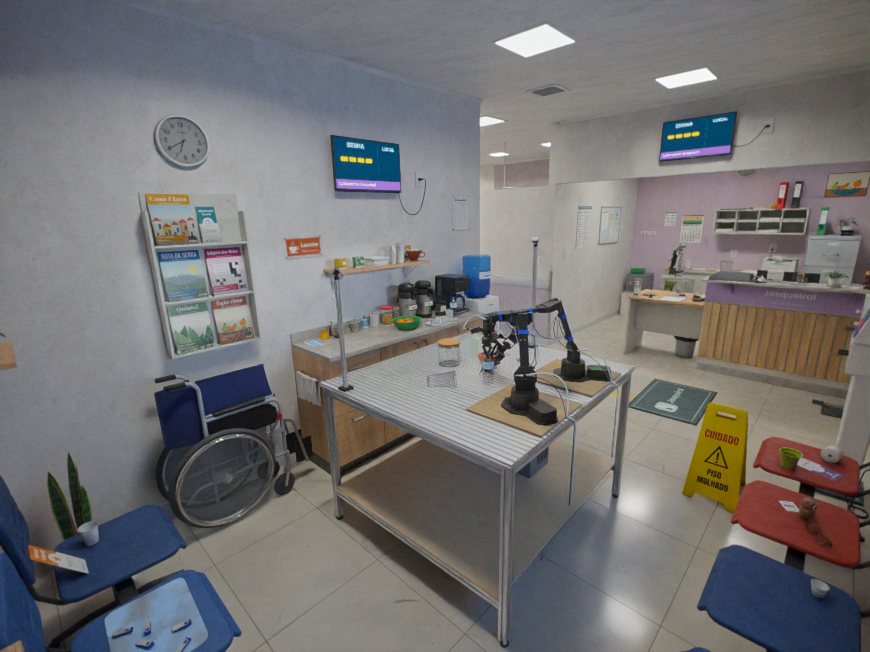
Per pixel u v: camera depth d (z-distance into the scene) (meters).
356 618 1.896
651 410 3.799
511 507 1.595
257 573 2.150
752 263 6.262
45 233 1.977
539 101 4.088
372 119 3.162
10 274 1.915
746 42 2.758
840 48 2.900
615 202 6.584
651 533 2.357
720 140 3.941
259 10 2.191
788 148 3.672
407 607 1.944
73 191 2.024
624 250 7.167
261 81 2.556
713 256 6.584
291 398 3.046
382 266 3.152
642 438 3.346
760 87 3.713
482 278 3.909
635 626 1.830
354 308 3.320
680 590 1.999
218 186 2.477
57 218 1.998
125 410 2.320
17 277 1.933
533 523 2.127
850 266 5.112
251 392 2.561
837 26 2.546
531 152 7.455
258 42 2.509
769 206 5.997
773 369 4.265
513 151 7.288
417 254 3.435
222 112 2.430
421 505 2.279
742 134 3.869
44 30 1.870
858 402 2.493
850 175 5.379
